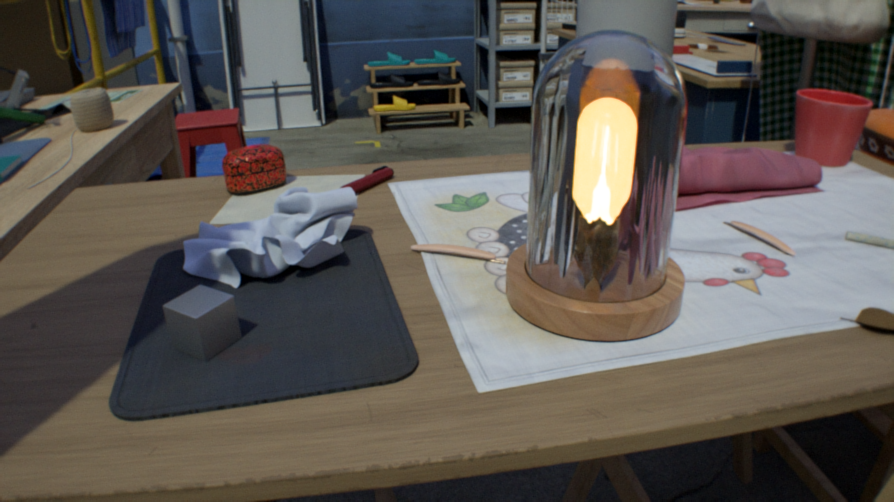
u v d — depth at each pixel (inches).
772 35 55.33
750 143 38.44
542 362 17.93
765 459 51.59
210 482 13.95
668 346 18.44
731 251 24.26
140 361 18.09
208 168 130.27
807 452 51.94
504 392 16.83
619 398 16.44
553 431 15.37
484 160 35.65
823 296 20.79
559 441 15.04
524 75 152.44
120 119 48.54
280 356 18.29
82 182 39.51
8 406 16.29
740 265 23.14
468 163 35.20
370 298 21.32
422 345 18.96
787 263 23.19
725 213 27.84
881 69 48.26
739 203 28.94
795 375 16.96
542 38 99.99
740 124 61.61
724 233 25.84
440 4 158.39
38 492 13.46
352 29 157.71
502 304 20.96
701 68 62.53
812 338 18.59
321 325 19.82
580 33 58.55
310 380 17.23
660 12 54.51
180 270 23.53
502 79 152.05
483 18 161.50
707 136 61.61
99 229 27.86
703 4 146.87
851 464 50.16
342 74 161.86
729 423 15.66
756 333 18.88
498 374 17.47
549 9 146.51
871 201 29.05
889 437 37.28
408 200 29.95
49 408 16.27
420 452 14.83
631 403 16.23
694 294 21.23
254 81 154.83
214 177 34.18
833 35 43.54
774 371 17.18
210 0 149.15
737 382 16.82
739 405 15.94
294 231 24.97
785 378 16.86
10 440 15.04
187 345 18.20
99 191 32.76
